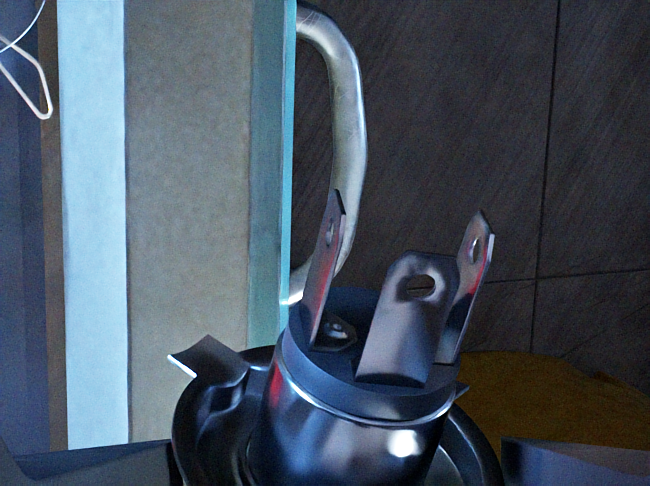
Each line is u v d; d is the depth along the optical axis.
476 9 1.371
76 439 0.669
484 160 1.426
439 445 0.165
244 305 0.332
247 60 0.315
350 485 0.141
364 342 0.142
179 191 0.317
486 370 1.422
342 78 0.384
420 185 1.405
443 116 1.392
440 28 1.362
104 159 0.530
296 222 1.362
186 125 0.314
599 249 1.515
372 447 0.138
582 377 1.456
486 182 1.434
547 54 1.418
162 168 0.314
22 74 0.644
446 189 1.418
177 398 0.333
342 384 0.135
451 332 0.143
